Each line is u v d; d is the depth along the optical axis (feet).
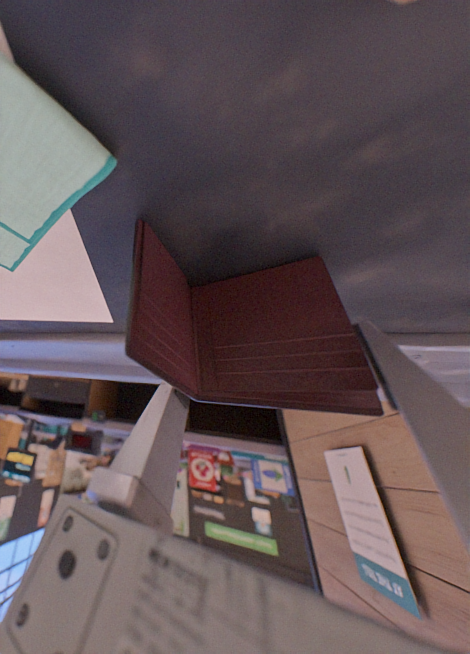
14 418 5.517
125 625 0.186
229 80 0.266
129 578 0.209
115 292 0.658
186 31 0.241
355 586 2.076
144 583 0.200
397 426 1.543
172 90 0.281
